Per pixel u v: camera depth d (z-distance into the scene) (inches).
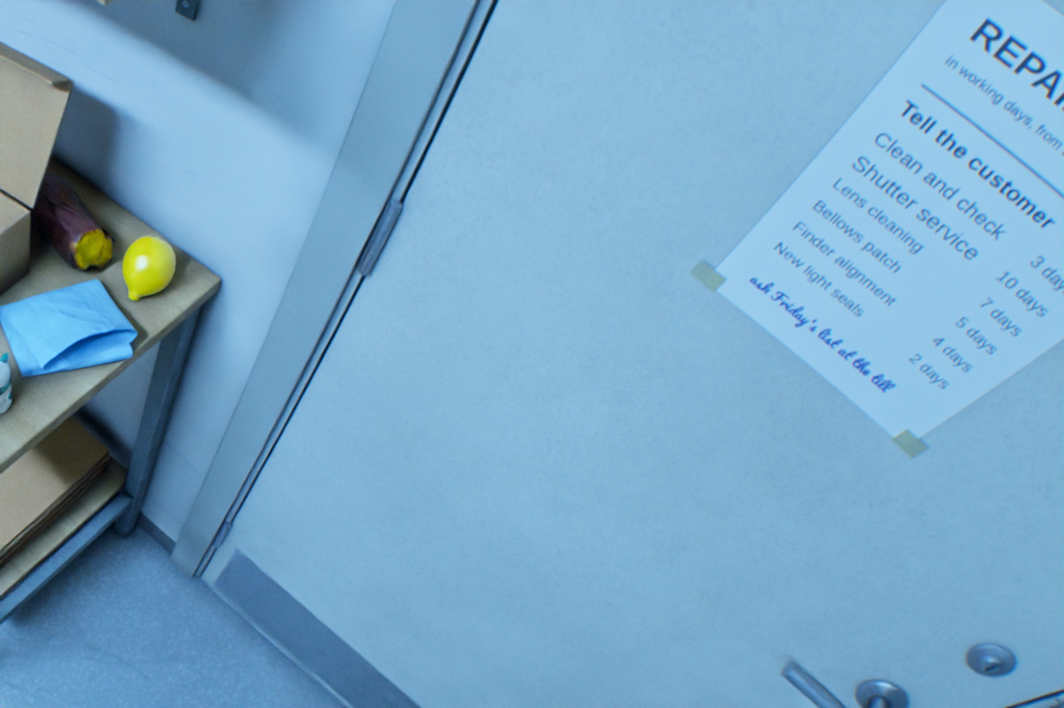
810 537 22.00
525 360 28.12
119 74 35.16
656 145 19.75
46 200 38.08
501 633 38.62
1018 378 14.36
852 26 13.91
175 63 32.29
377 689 52.40
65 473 54.69
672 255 21.25
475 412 31.62
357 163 28.12
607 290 23.76
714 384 22.36
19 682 58.56
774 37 15.54
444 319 30.06
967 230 13.96
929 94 13.24
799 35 15.03
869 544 20.24
